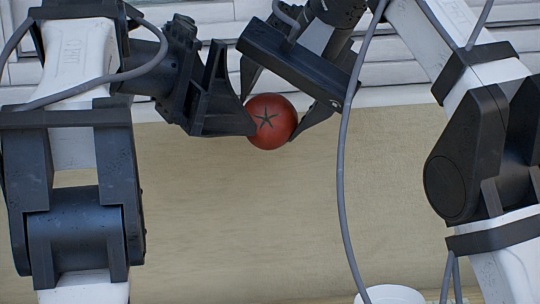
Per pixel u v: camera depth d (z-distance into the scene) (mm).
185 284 1285
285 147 1230
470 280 1320
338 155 796
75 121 646
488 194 784
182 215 1251
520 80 784
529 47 1272
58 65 735
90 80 692
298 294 1305
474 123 754
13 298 1271
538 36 1268
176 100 961
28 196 662
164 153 1219
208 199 1246
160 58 778
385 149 1242
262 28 915
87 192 683
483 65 779
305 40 929
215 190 1242
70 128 691
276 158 1234
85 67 735
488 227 787
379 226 1280
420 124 1235
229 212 1255
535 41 1270
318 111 1012
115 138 665
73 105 682
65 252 670
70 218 669
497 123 757
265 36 912
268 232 1269
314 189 1253
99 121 648
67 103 681
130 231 671
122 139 665
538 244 800
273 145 1052
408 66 1257
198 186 1238
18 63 1223
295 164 1239
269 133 1044
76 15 816
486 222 788
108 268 717
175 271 1277
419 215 1279
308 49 919
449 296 1293
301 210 1262
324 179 1250
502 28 1282
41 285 670
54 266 678
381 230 1282
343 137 798
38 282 669
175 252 1268
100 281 682
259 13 1246
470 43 776
